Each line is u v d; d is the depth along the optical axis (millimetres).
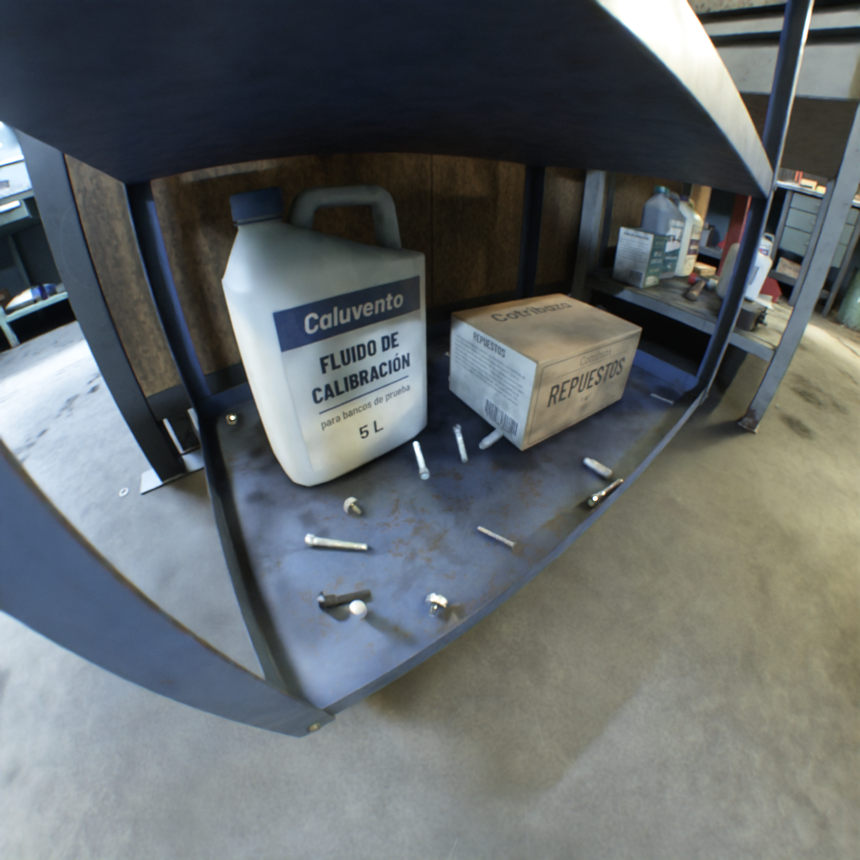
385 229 322
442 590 269
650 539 429
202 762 206
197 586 373
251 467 386
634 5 55
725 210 2563
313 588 268
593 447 410
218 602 359
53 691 214
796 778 147
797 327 467
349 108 170
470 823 183
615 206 906
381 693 290
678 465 547
